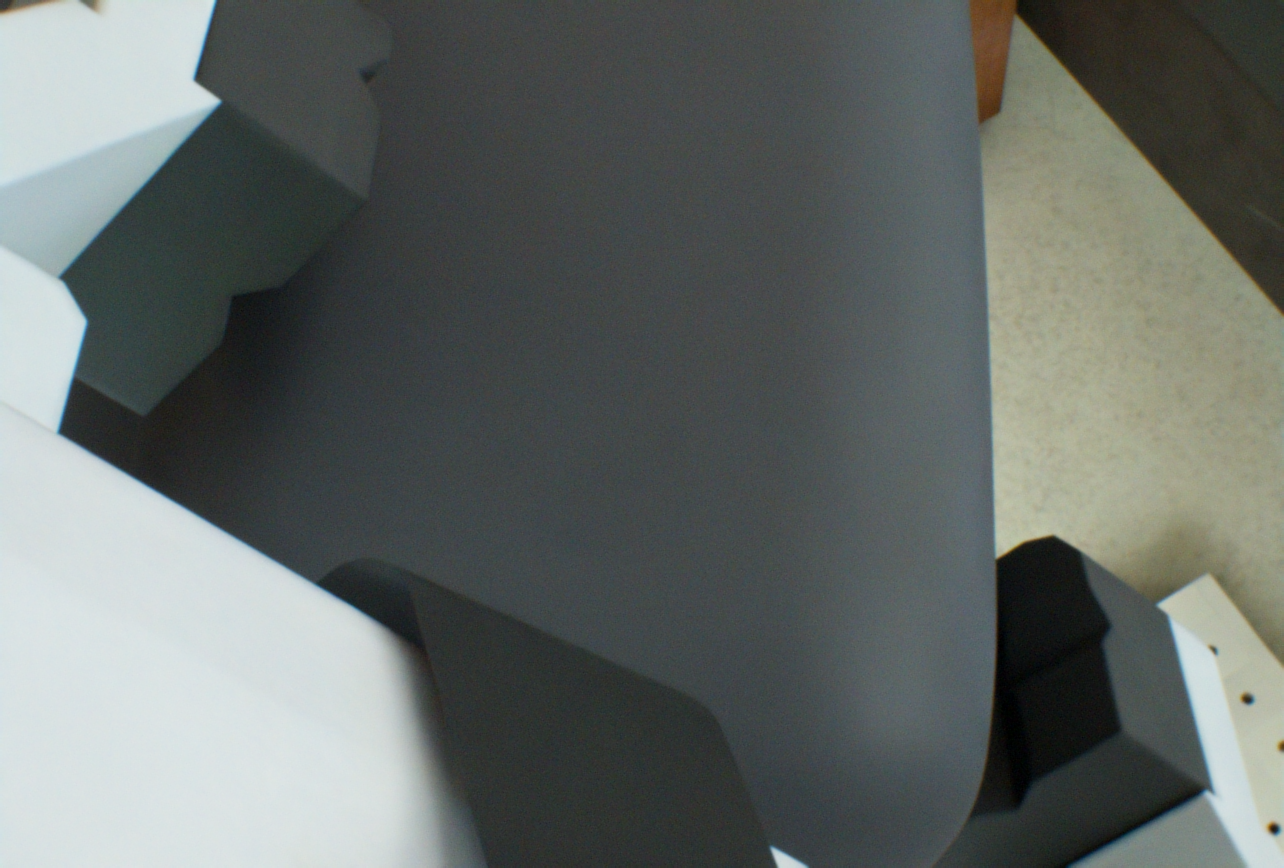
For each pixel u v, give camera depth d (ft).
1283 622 2.855
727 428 0.326
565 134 0.348
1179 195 2.970
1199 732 0.396
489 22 0.359
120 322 0.300
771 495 0.322
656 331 0.332
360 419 0.324
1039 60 3.365
